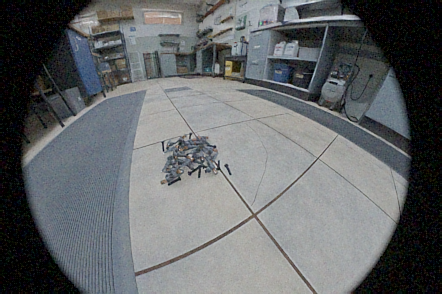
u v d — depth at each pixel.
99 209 0.144
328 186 0.201
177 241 0.132
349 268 0.078
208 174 0.233
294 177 0.226
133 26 2.242
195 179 0.221
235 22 1.875
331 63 0.881
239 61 2.101
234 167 0.250
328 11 0.622
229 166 0.252
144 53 2.962
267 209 0.173
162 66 3.261
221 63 2.944
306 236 0.131
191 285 0.091
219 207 0.178
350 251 0.096
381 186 0.178
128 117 0.478
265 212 0.169
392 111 0.371
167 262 0.110
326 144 0.346
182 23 2.905
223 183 0.216
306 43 1.044
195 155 0.249
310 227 0.140
